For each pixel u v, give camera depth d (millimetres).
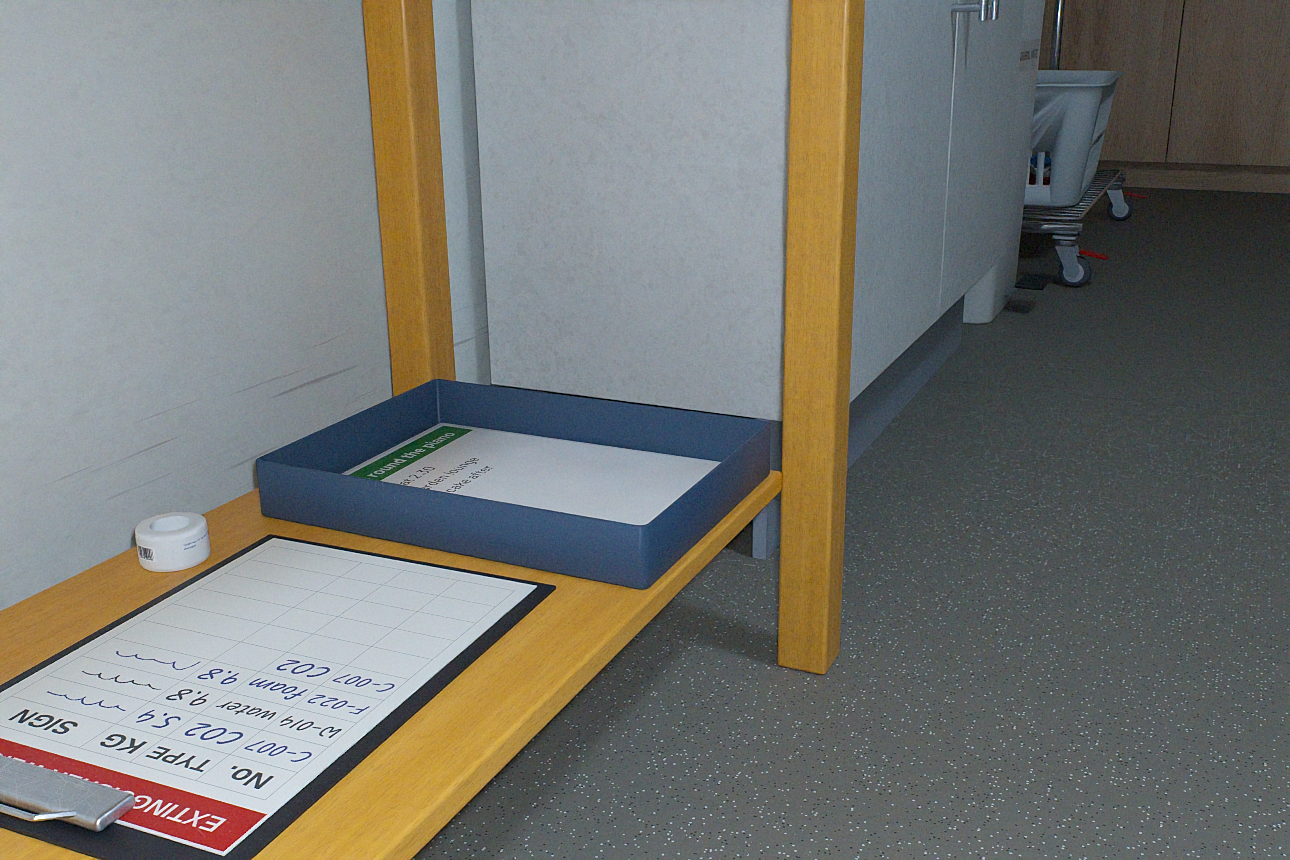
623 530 796
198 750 628
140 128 913
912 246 1425
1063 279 2492
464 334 1336
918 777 911
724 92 1150
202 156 971
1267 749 940
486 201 1293
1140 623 1134
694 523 863
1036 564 1257
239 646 731
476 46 1246
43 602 800
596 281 1265
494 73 1246
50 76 840
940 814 869
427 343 1128
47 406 870
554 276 1284
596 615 773
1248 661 1066
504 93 1248
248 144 1014
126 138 903
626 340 1270
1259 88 3607
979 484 1470
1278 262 2709
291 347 1090
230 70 986
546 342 1311
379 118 1078
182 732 644
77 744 634
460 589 800
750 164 1160
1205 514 1374
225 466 1035
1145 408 1739
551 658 722
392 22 1045
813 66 906
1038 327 2186
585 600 793
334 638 739
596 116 1212
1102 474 1496
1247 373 1897
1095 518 1368
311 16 1062
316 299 1112
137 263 926
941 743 953
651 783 908
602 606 785
